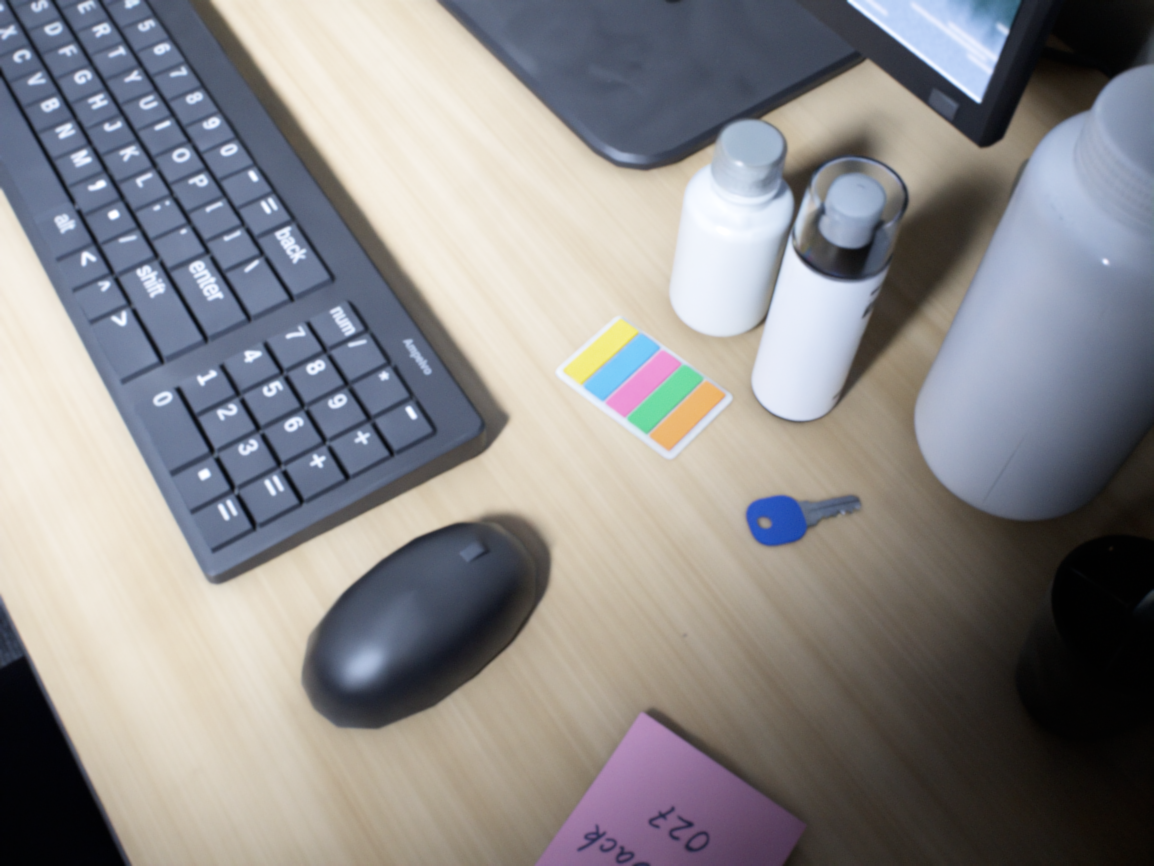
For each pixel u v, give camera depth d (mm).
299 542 534
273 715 497
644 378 592
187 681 503
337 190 652
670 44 708
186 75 659
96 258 596
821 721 507
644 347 602
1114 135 412
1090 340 446
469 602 493
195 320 582
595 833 478
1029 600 541
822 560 547
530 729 499
